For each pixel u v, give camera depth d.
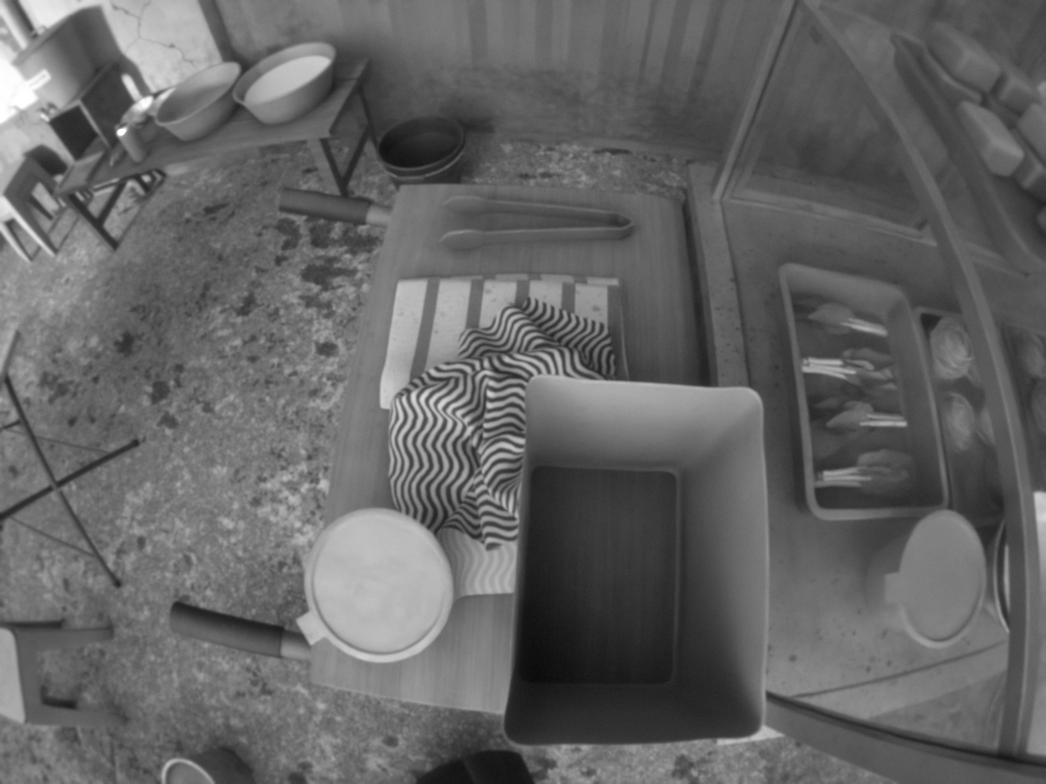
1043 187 0.186
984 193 0.176
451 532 0.436
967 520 0.383
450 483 0.454
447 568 0.409
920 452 0.428
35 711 0.629
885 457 0.418
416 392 0.456
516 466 0.447
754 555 0.280
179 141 1.239
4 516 0.704
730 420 0.343
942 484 0.388
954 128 0.183
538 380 0.305
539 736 0.240
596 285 0.552
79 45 0.890
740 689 0.265
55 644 0.810
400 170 1.416
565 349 0.475
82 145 1.273
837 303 0.504
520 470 0.450
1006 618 0.311
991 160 0.186
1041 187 0.187
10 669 0.625
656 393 0.311
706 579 0.362
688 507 0.432
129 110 1.267
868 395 0.465
